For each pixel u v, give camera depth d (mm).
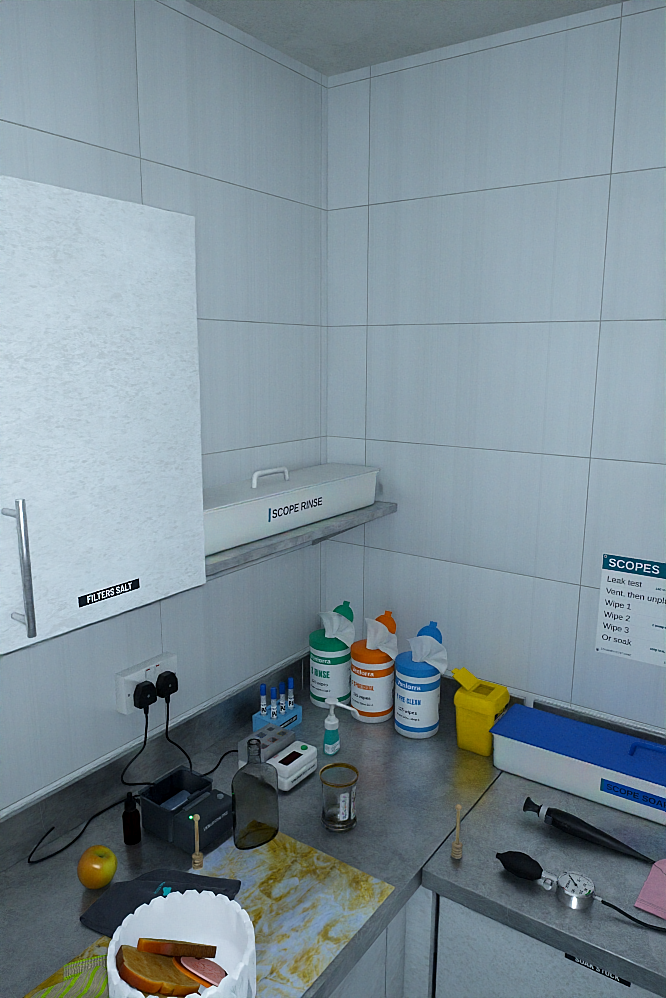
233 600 1776
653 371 1505
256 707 1879
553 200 1564
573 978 1231
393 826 1451
